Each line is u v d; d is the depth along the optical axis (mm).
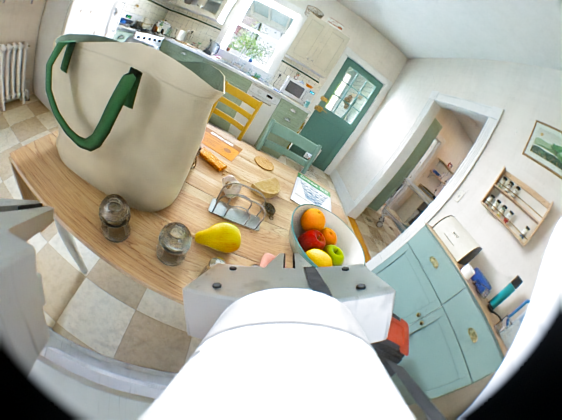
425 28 1530
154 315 553
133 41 1382
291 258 443
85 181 288
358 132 3183
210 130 838
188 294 85
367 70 2746
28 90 826
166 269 265
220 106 2581
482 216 770
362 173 2647
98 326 338
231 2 2315
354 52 2651
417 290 746
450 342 308
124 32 1439
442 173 3425
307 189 830
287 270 130
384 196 3004
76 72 198
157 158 271
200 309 81
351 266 126
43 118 887
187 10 2447
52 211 76
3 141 452
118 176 291
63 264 434
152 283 227
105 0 895
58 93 205
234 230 357
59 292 320
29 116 765
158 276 245
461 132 2983
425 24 1464
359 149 3028
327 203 810
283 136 1138
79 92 215
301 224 513
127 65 230
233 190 514
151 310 566
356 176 2754
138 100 247
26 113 748
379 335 63
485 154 924
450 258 678
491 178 804
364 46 2609
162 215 360
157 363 351
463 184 1066
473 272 484
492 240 599
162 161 276
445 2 925
